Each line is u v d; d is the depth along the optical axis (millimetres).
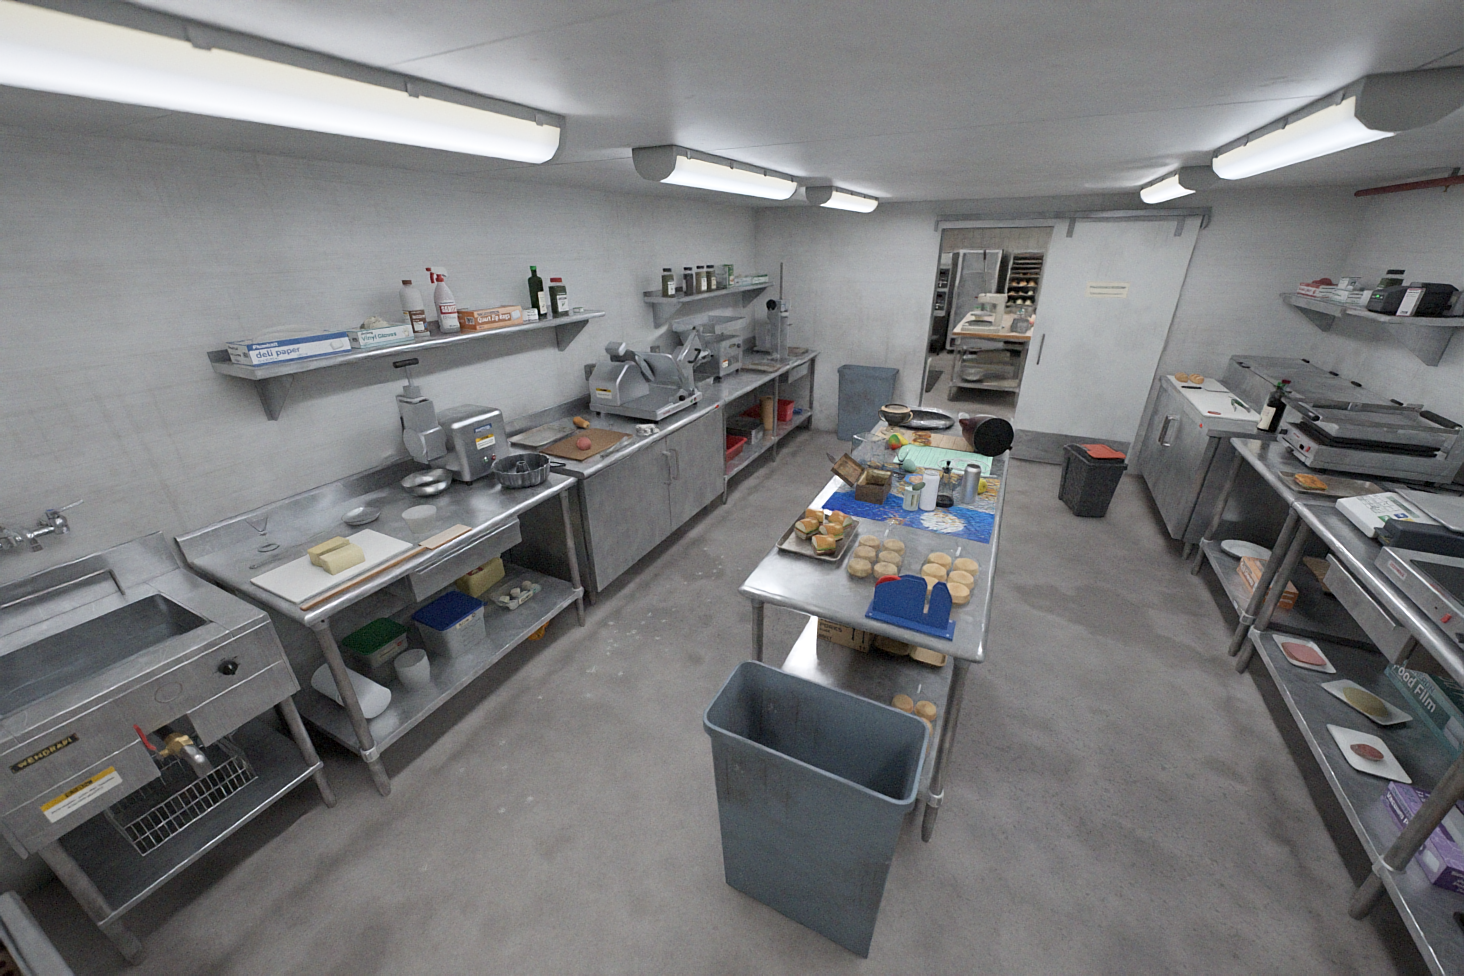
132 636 1780
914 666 2338
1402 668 2191
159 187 1763
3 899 982
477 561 2257
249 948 1633
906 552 1983
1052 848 1877
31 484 1634
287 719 1849
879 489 2312
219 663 1623
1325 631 2518
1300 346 4052
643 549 3343
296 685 1826
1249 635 2552
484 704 2489
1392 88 1142
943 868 1821
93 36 729
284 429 2189
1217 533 3366
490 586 2901
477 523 2222
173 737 1525
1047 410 4917
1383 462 2478
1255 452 2862
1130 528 3931
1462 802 1667
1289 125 1493
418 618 2372
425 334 2455
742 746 1406
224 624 1660
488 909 1723
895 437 2908
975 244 9774
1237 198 3917
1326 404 2795
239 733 2082
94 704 1400
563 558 3037
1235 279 4078
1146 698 2483
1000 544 3744
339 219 2232
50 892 1781
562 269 3346
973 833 1927
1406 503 2067
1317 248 3829
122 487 1808
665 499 3471
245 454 2089
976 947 1617
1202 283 4170
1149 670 2643
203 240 1878
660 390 3842
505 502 2399
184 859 1656
